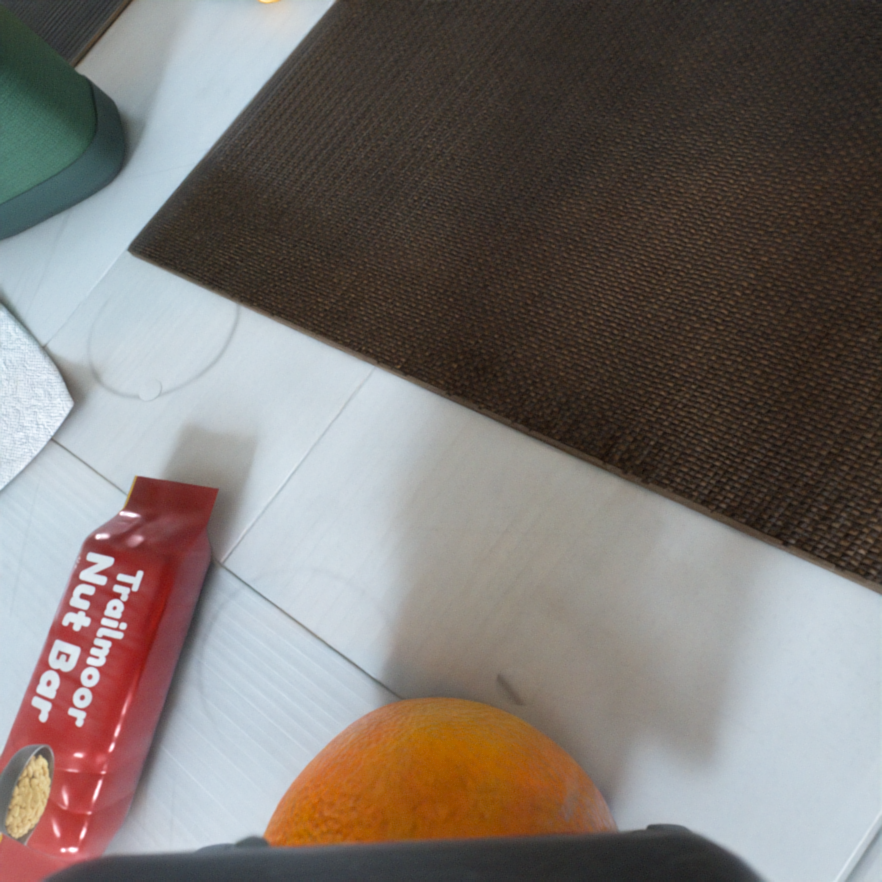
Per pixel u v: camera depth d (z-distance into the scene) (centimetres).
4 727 14.8
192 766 12.9
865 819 9.1
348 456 14.2
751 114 13.5
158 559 12.7
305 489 14.3
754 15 14.4
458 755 8.0
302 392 15.3
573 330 13.2
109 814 11.9
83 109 19.6
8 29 17.5
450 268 14.8
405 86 17.6
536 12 16.8
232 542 14.5
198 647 13.8
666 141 14.0
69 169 19.7
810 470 10.7
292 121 18.8
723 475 11.2
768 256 12.3
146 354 17.7
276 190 17.9
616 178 14.1
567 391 12.8
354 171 17.1
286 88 19.4
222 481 15.2
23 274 21.1
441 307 14.5
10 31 17.6
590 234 13.9
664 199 13.5
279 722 12.6
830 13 13.7
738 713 10.0
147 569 12.7
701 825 9.7
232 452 15.4
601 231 13.8
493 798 7.4
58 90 18.6
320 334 15.5
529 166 15.2
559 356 13.1
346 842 7.2
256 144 19.0
